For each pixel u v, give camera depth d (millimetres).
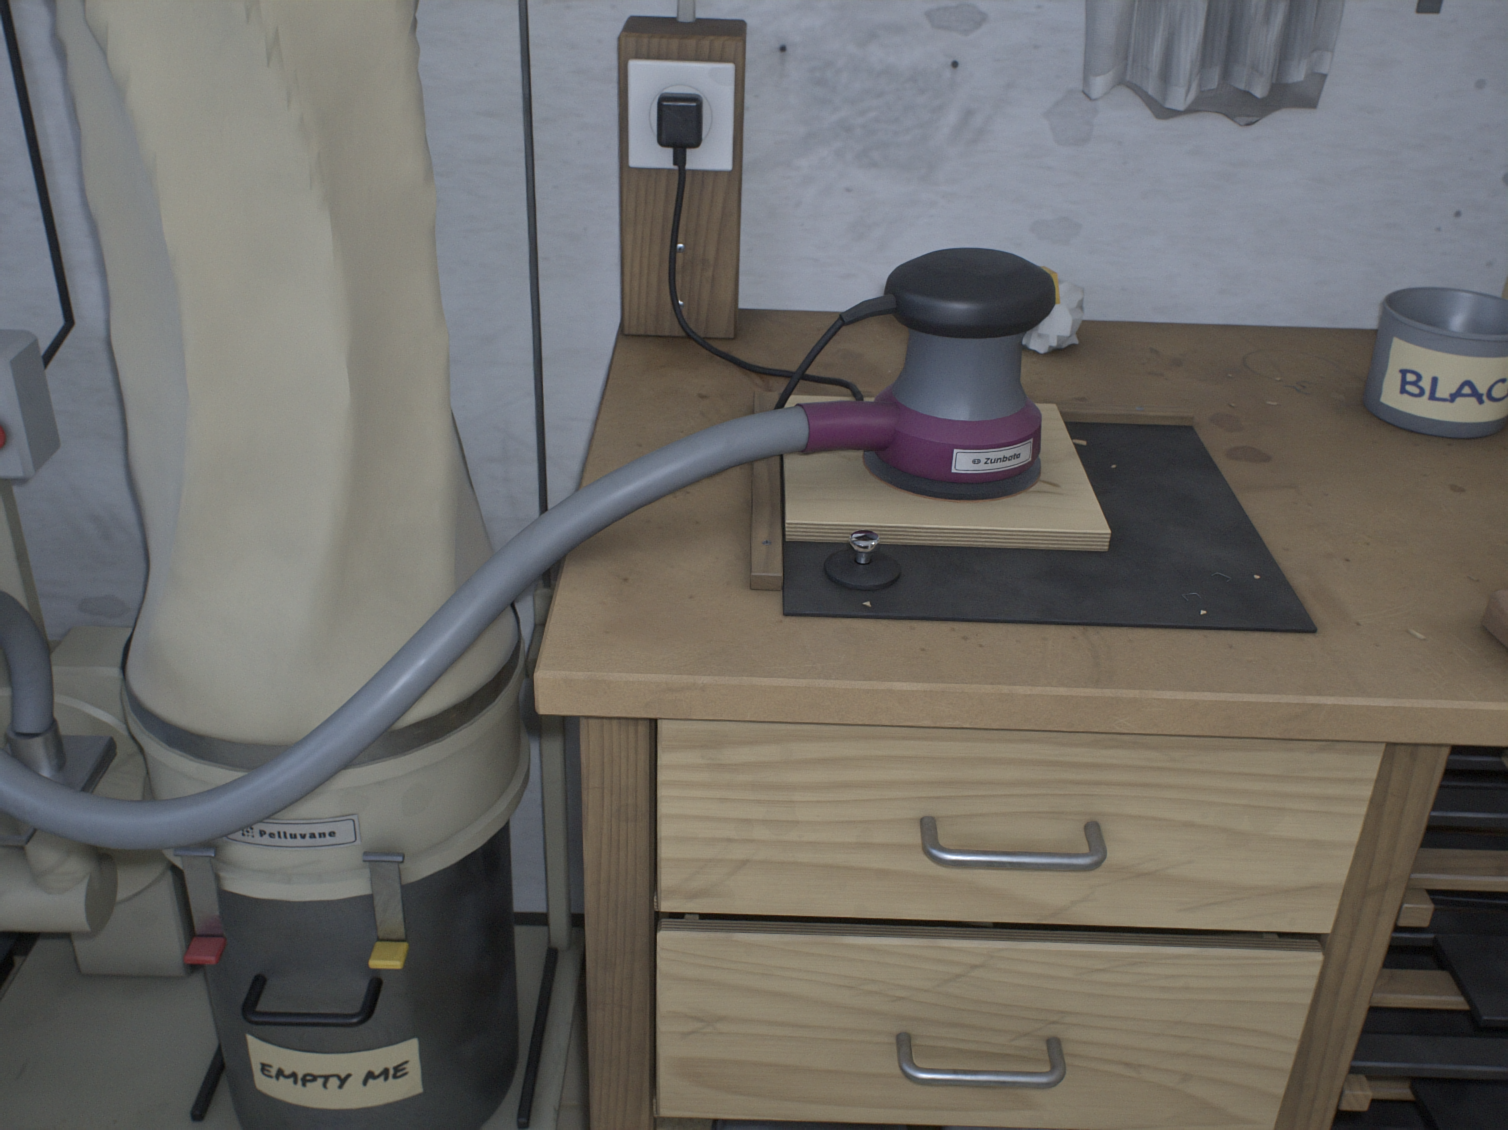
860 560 927
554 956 1666
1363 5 1253
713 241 1252
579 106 1297
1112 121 1300
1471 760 1086
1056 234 1349
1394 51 1271
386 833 1218
